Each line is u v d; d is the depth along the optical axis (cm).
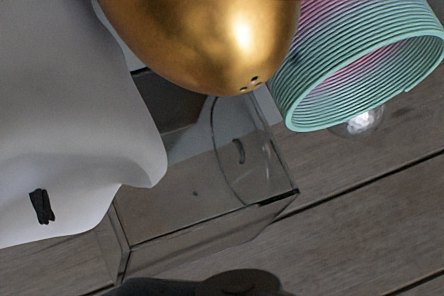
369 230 59.5
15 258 66.0
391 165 60.7
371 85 23.4
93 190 17.1
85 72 13.8
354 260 59.1
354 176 61.2
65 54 13.8
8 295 65.1
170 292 11.0
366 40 17.6
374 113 30.9
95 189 17.1
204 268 61.8
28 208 16.8
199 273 61.7
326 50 18.3
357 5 17.9
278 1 12.0
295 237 60.8
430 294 56.8
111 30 21.4
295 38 19.1
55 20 14.2
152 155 14.6
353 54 17.7
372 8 17.7
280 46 12.5
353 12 17.9
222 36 12.0
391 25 17.5
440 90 61.6
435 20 18.2
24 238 17.8
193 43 12.3
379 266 58.4
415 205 59.2
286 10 12.2
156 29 12.5
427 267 57.5
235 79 12.7
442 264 57.2
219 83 12.9
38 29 13.8
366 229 59.6
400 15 17.6
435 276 57.2
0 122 12.5
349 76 23.9
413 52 21.7
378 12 17.7
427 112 61.3
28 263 65.6
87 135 12.9
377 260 58.6
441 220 58.3
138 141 14.0
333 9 18.2
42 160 13.5
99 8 19.9
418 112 61.5
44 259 65.4
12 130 12.5
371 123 31.2
